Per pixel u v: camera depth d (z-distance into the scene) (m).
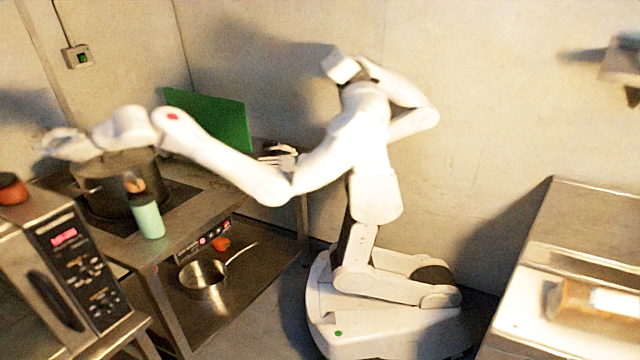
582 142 1.419
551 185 1.448
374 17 1.487
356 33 1.554
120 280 2.166
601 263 1.144
